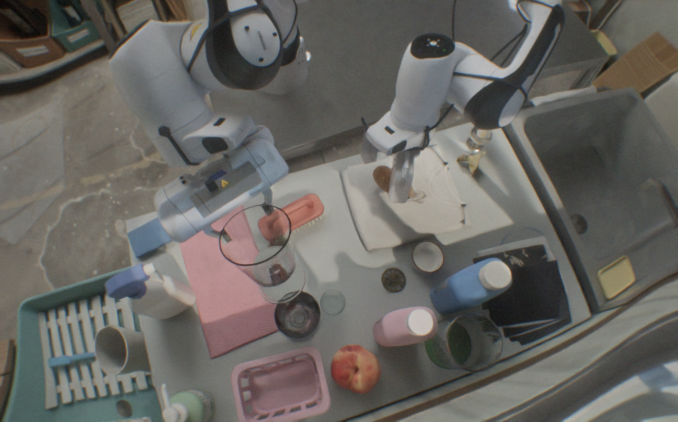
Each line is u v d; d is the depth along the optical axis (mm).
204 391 747
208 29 413
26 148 1840
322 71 1015
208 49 428
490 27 1088
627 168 1197
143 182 1778
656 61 1693
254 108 971
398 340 631
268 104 976
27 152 1831
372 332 805
